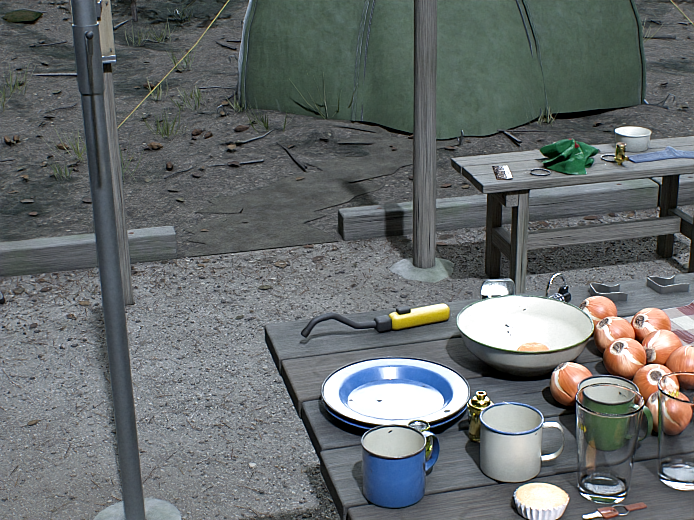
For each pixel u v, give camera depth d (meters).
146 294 4.152
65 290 4.199
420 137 4.104
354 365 1.881
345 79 6.094
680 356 1.820
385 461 1.522
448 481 1.609
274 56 6.188
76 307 4.055
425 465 1.567
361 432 1.738
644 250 4.467
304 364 1.951
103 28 3.699
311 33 6.157
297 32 6.166
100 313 4.004
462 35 6.021
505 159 4.070
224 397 3.417
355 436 1.727
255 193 5.136
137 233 4.437
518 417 1.653
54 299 4.116
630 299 2.178
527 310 2.027
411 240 4.606
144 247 4.423
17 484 2.998
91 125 2.432
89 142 2.448
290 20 6.173
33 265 4.341
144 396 3.437
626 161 4.023
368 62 6.072
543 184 3.860
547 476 1.628
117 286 2.574
